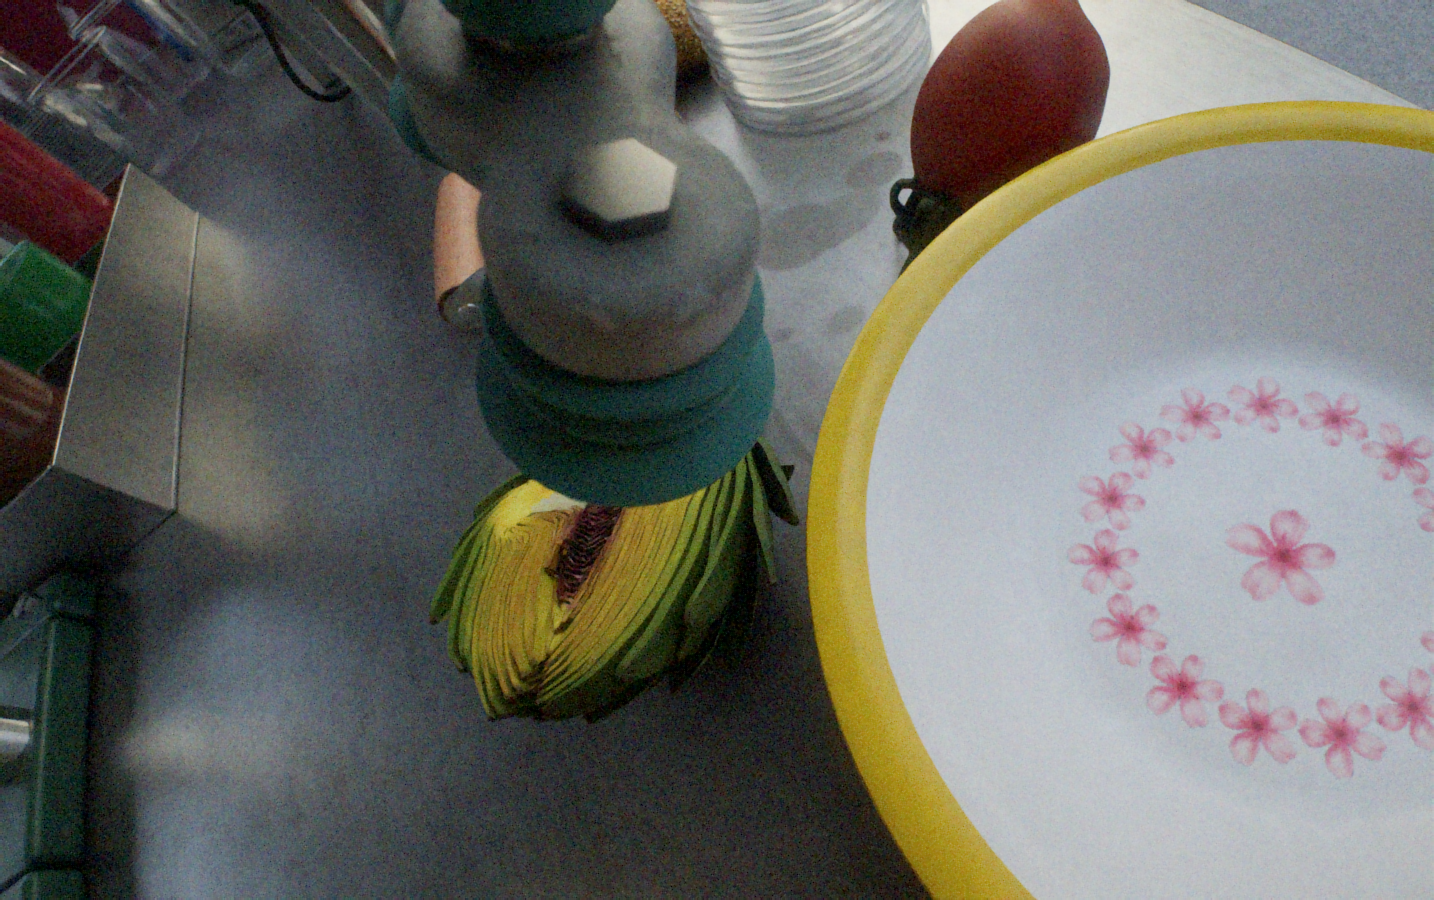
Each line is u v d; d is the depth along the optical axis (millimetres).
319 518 274
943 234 169
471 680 212
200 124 621
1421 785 116
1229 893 108
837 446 151
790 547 196
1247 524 151
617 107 54
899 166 251
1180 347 174
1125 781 130
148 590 296
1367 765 122
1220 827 122
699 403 62
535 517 180
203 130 606
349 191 408
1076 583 159
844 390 157
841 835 156
